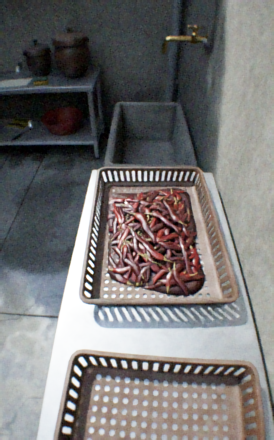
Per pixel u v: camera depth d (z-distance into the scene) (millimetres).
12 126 2000
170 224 654
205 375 442
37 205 1627
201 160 1134
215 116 922
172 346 485
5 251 1381
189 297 551
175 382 440
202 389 428
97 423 393
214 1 803
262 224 557
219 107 873
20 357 1011
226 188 800
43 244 1415
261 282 550
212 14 839
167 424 392
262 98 549
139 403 415
